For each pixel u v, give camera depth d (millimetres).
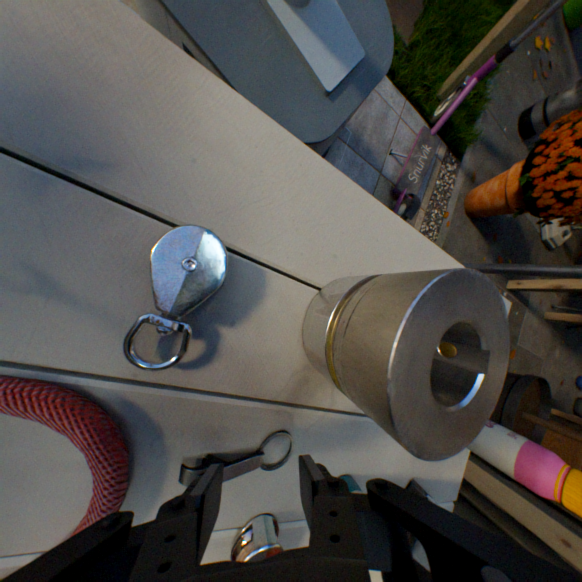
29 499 100
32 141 91
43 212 95
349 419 179
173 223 119
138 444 116
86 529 56
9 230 91
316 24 353
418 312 76
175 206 115
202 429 130
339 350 104
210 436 132
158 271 97
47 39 91
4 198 90
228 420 136
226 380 134
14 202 91
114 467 101
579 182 666
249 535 142
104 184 102
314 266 154
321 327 125
